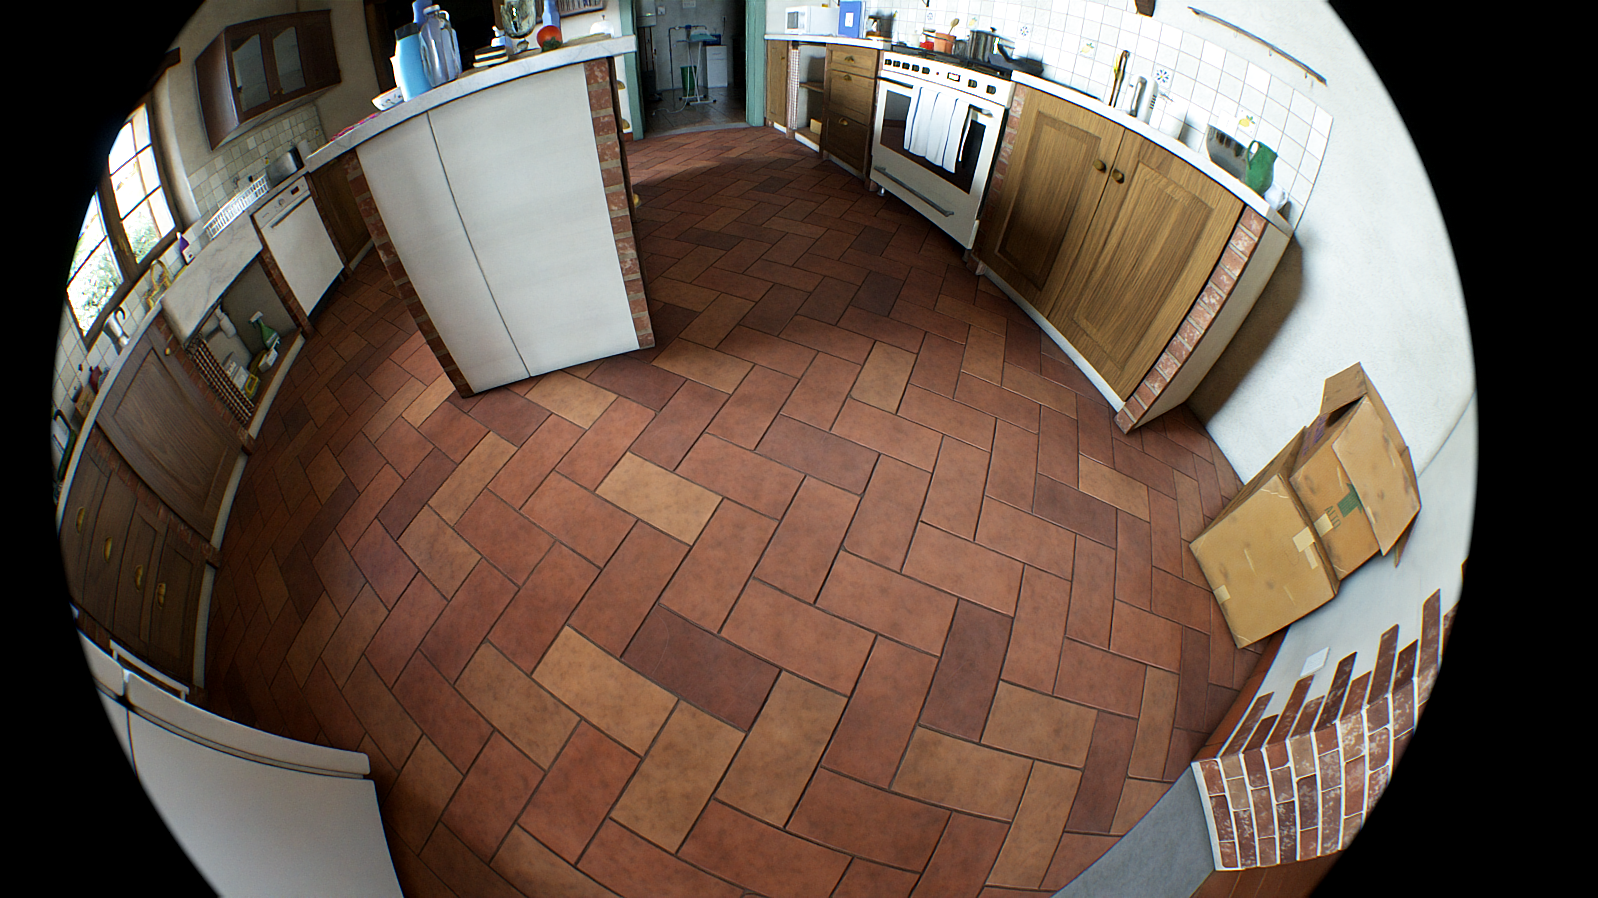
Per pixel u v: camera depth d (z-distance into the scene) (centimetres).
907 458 106.6
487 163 72.1
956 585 85.8
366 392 122.0
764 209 199.4
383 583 79.6
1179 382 98.8
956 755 63.4
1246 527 65.5
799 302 147.2
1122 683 67.1
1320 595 37.3
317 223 146.6
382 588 78.7
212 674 42.5
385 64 159.1
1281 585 51.6
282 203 108.3
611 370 125.4
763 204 203.7
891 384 122.8
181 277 45.7
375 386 123.8
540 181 81.1
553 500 97.7
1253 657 60.2
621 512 96.3
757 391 120.1
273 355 124.7
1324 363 55.1
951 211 162.8
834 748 66.1
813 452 107.5
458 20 324.9
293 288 132.2
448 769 55.9
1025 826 51.4
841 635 79.9
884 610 83.0
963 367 128.5
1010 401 120.0
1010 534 92.9
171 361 47.7
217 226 81.2
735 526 94.9
